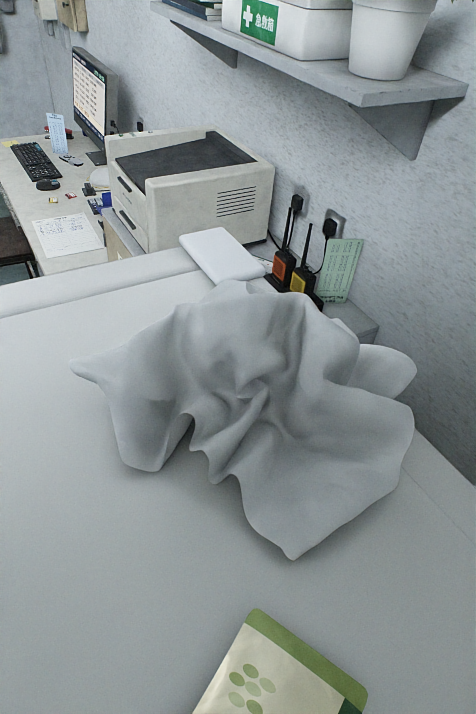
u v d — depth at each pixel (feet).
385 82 2.506
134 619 0.843
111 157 4.416
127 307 1.487
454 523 1.026
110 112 6.601
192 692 0.770
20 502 0.988
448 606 0.897
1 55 10.835
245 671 0.747
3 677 0.767
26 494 1.002
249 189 4.151
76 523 0.964
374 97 2.354
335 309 3.962
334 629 0.854
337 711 0.724
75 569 0.898
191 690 0.772
